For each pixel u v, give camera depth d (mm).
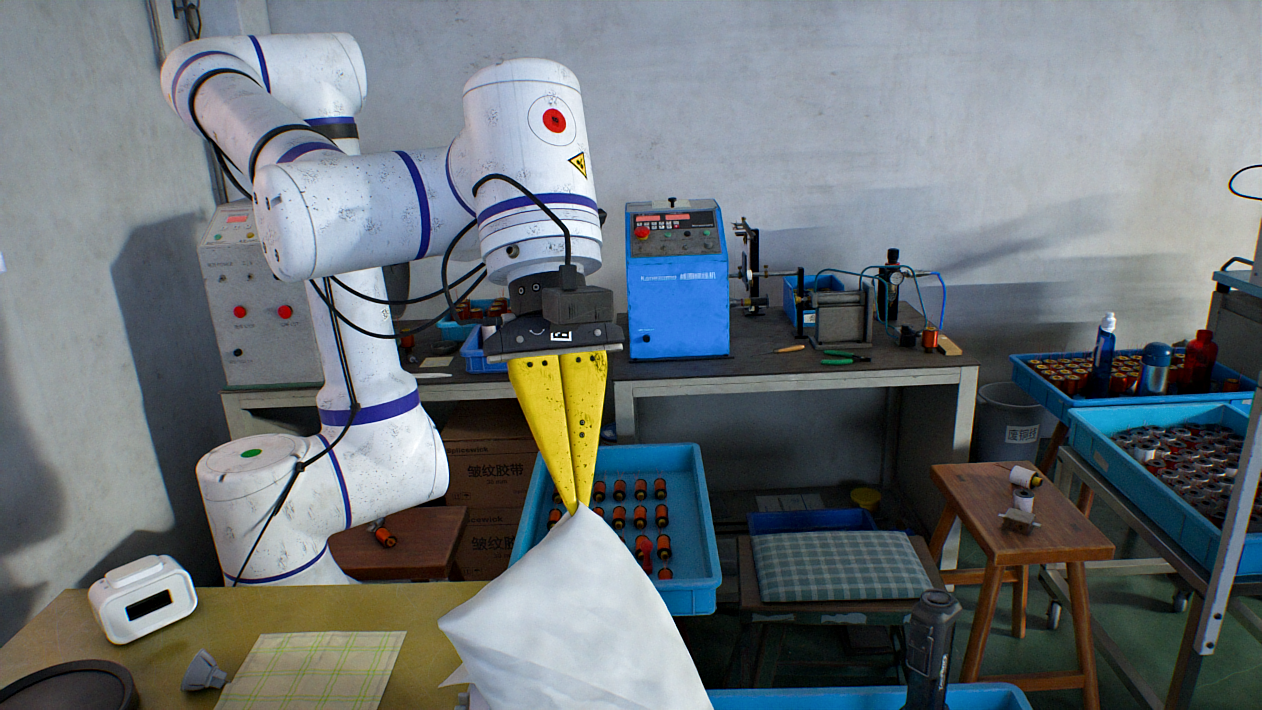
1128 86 2689
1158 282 2923
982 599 1612
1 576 1619
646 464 1876
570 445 645
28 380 1728
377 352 1221
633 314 2024
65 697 869
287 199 630
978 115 2730
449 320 2368
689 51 2671
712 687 1946
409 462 1254
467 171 667
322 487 1180
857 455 2645
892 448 2595
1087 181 2801
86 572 1885
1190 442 1847
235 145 815
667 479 1849
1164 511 1574
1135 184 2802
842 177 2808
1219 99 2697
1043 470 2362
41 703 860
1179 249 2880
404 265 2336
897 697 1139
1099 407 1949
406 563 1589
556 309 567
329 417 1219
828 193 2827
